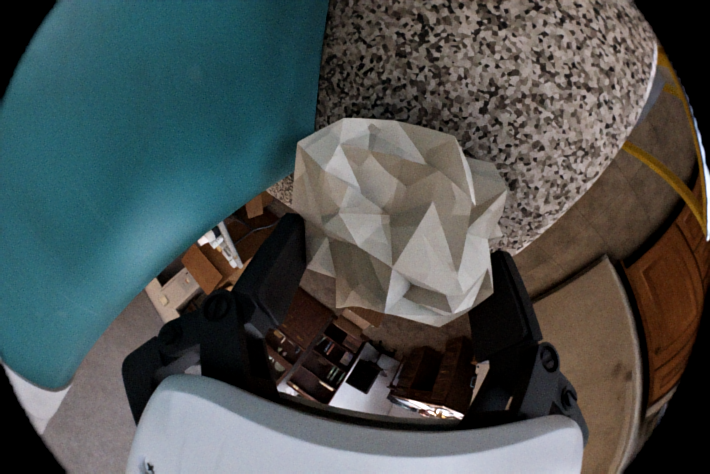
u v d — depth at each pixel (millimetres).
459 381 1288
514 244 83
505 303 51
